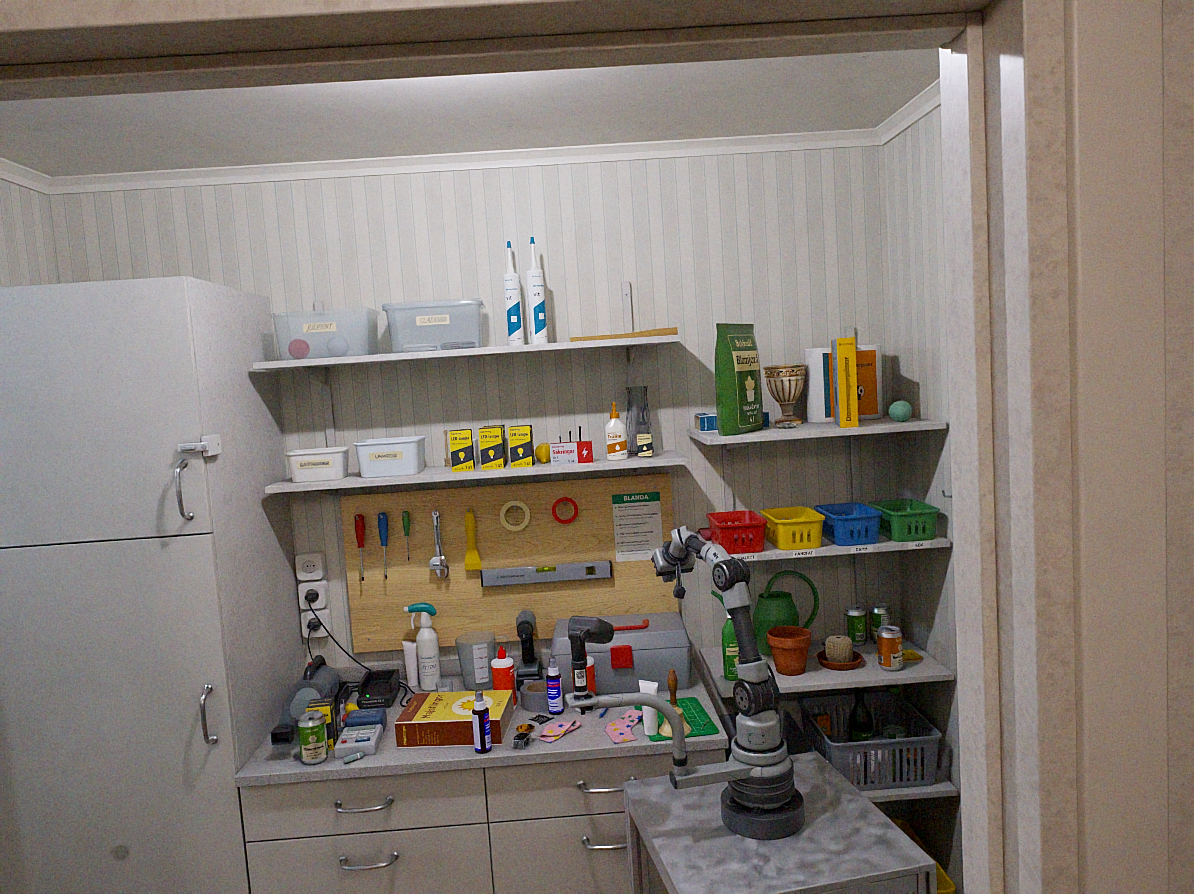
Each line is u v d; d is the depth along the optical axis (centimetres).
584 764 207.4
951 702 234.3
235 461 217.2
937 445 232.0
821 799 188.6
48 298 193.9
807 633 238.9
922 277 234.2
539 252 253.6
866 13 58.6
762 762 175.6
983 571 62.9
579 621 174.5
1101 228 54.8
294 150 232.9
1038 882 60.1
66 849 204.9
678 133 241.4
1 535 198.1
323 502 257.7
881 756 232.9
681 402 258.8
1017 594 60.3
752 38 59.1
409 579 257.5
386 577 252.3
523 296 254.5
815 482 262.2
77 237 248.8
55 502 197.9
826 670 237.7
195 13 52.9
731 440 221.9
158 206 248.8
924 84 211.8
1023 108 55.3
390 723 228.3
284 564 248.7
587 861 209.6
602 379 257.4
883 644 233.3
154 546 199.5
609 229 253.7
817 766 203.9
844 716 264.6
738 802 180.6
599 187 252.5
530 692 231.1
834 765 233.5
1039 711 58.6
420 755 207.4
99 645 201.0
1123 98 54.1
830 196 255.0
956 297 66.3
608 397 257.9
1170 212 56.1
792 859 166.7
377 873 208.0
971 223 60.8
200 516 199.3
